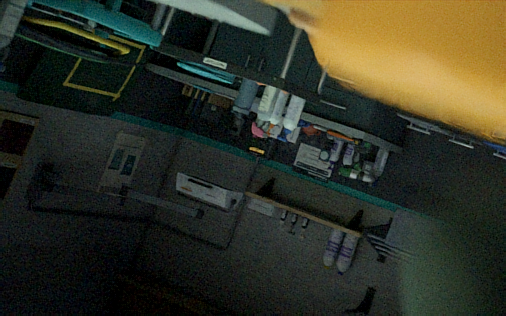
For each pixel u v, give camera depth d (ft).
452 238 0.453
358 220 19.015
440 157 18.873
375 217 19.013
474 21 0.725
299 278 19.231
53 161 17.644
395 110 17.839
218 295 19.740
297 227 19.530
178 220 20.511
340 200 19.361
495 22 0.725
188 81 18.846
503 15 0.726
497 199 0.462
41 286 18.218
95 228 19.197
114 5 15.500
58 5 8.573
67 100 17.127
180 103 20.732
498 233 0.445
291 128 13.671
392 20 0.745
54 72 16.505
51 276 18.395
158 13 9.595
